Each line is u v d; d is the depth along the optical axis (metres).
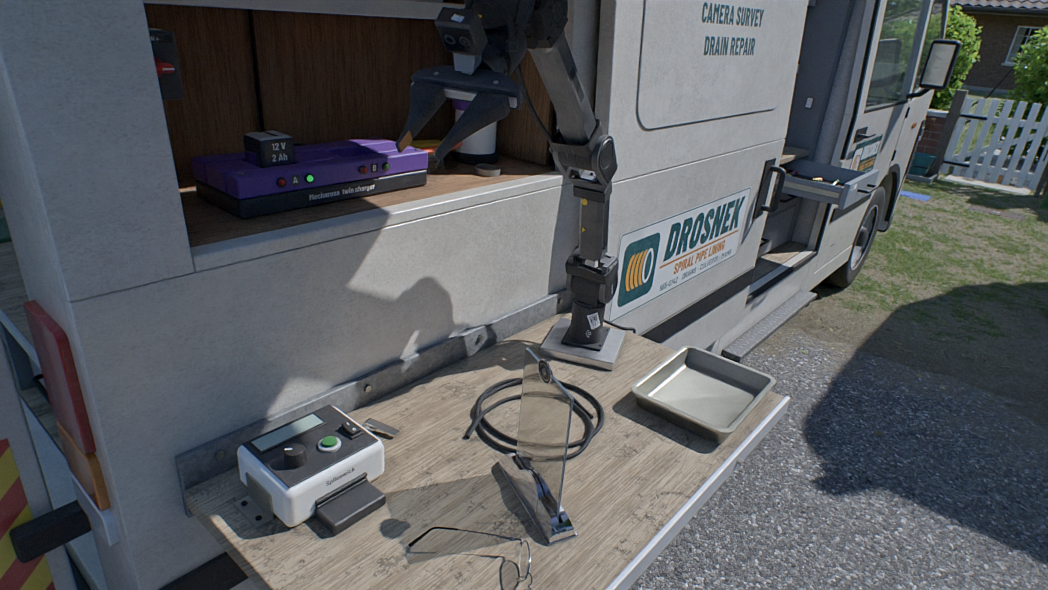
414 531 0.798
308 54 1.172
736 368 1.182
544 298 1.348
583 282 1.191
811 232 2.978
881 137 3.290
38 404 1.494
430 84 0.706
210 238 0.814
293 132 1.199
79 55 0.624
